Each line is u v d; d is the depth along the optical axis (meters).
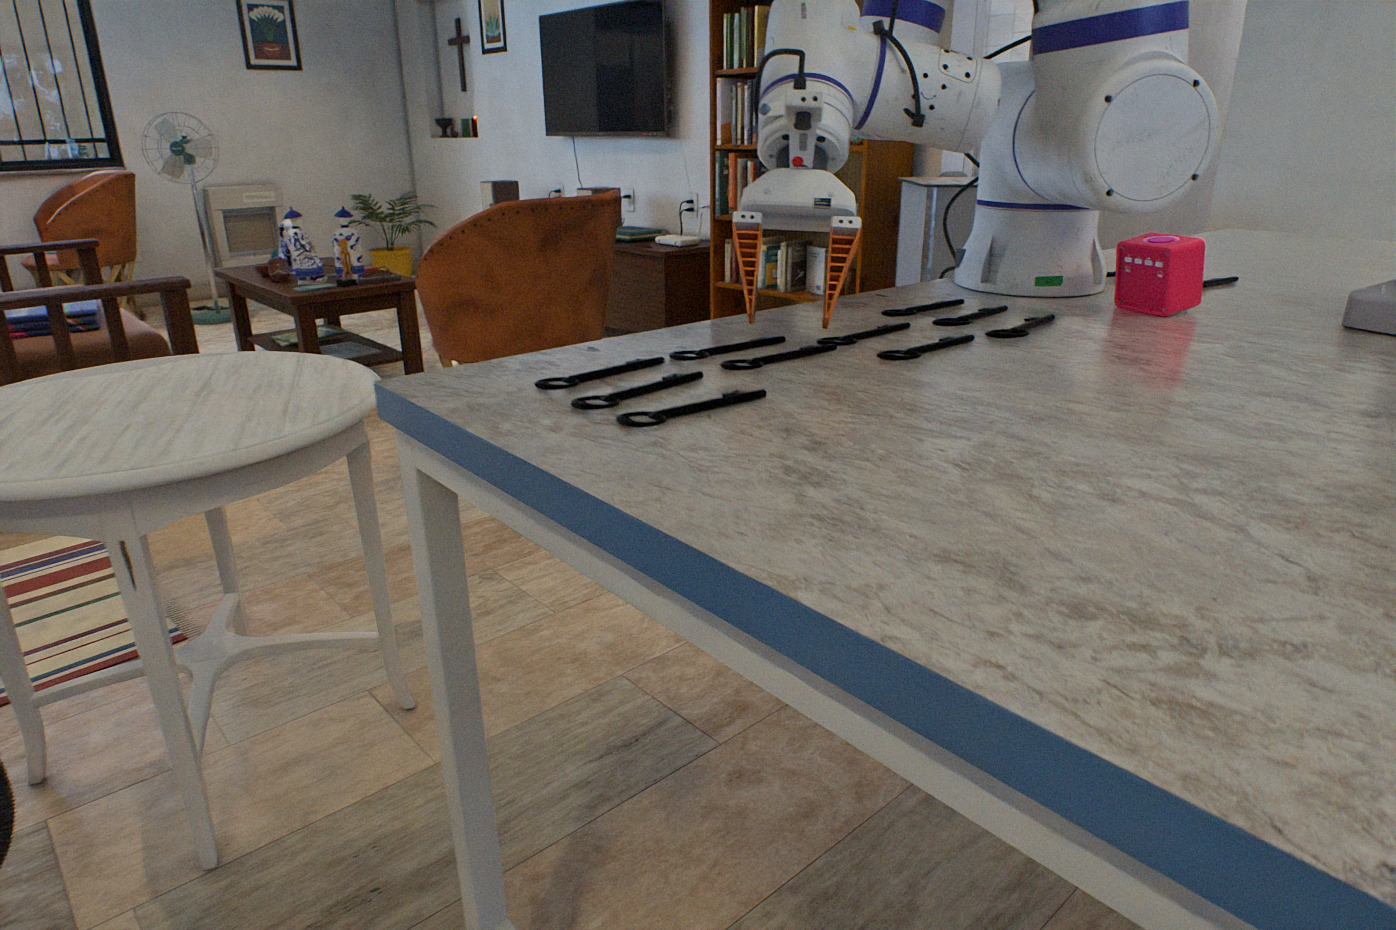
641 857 1.366
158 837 1.402
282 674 1.830
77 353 2.792
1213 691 0.345
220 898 1.289
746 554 0.460
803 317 1.028
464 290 2.677
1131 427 0.649
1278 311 1.057
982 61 0.941
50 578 2.216
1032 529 0.486
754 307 0.850
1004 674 0.357
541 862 1.357
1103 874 0.332
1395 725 0.323
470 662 0.872
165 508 1.166
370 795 1.495
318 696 1.759
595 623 2.017
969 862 1.351
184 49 5.509
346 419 1.324
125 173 4.988
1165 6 0.886
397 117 6.509
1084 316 1.029
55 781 1.522
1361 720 0.326
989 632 0.387
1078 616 0.399
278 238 6.091
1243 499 0.523
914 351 0.840
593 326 2.915
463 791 0.909
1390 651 0.369
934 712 0.365
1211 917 0.302
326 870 1.341
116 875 1.328
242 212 5.928
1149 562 0.448
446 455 0.692
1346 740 0.316
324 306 3.533
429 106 6.299
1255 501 0.520
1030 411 0.687
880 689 0.386
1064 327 0.973
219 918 1.256
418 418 0.719
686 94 4.342
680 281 4.185
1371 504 0.514
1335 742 0.315
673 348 0.888
